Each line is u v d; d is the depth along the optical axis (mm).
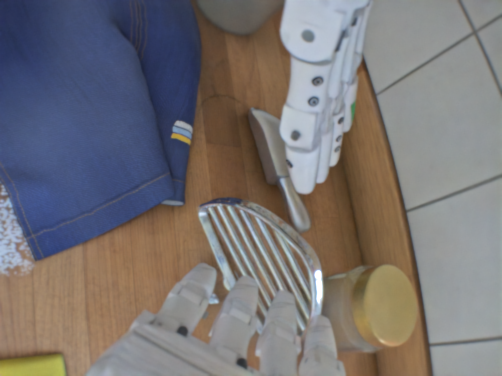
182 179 377
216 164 415
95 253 331
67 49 355
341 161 509
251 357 372
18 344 281
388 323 295
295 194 418
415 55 414
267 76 489
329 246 457
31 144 318
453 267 375
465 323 358
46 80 340
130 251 346
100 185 342
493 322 331
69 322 305
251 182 429
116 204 344
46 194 313
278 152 454
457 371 359
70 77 350
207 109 429
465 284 362
